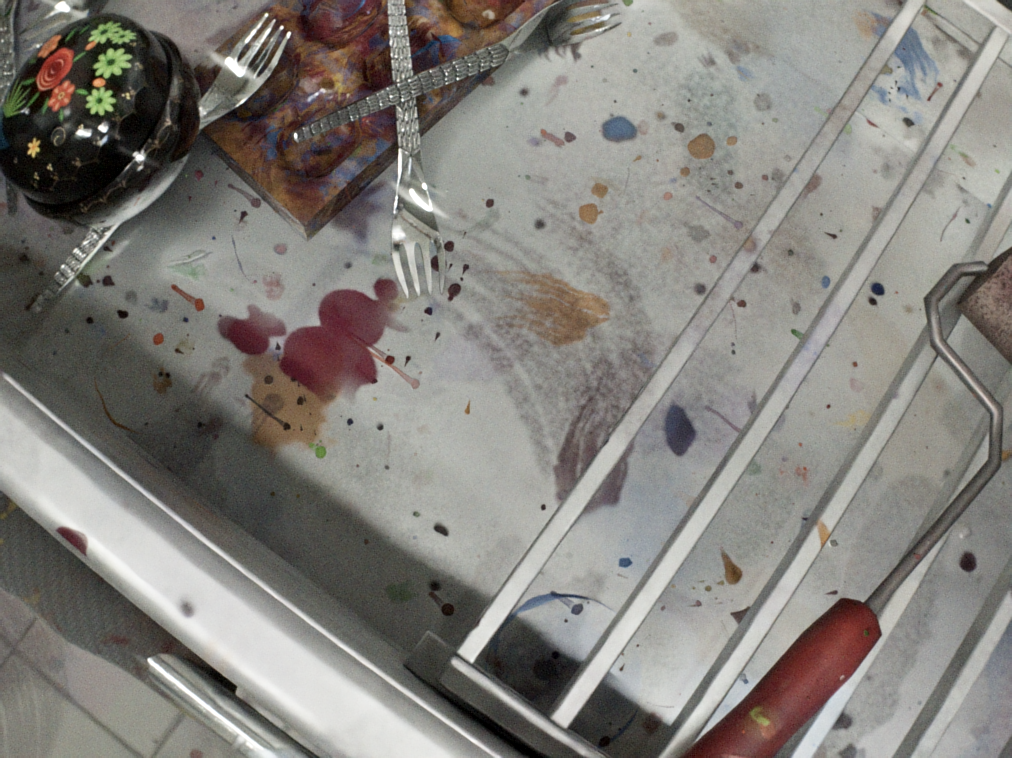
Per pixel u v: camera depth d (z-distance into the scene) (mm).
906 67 528
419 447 536
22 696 1123
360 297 551
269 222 559
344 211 562
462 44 567
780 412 394
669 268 562
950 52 496
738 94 587
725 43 594
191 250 554
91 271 549
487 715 365
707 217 569
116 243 553
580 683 369
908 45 512
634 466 538
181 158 511
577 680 369
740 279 405
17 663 1131
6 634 1138
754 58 593
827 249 568
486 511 530
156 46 497
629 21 595
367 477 531
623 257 562
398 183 553
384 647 417
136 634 425
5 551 426
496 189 568
